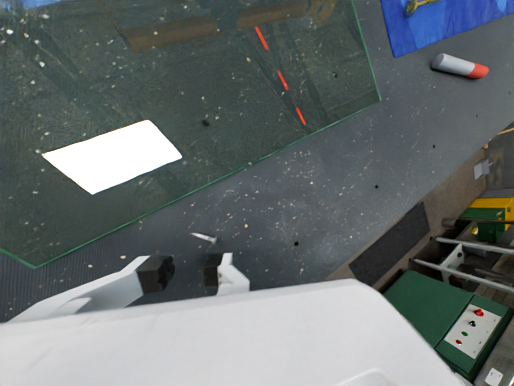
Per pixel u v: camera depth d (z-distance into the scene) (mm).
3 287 92
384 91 184
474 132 288
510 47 288
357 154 183
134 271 72
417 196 248
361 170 191
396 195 227
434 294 1317
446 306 1204
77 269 103
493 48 265
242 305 54
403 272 1703
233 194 135
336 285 73
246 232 145
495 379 813
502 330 972
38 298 98
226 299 56
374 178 202
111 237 107
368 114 180
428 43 199
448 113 244
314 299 62
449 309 1178
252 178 139
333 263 198
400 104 198
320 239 183
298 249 173
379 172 204
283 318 52
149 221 114
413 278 1531
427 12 189
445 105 237
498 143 1962
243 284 73
